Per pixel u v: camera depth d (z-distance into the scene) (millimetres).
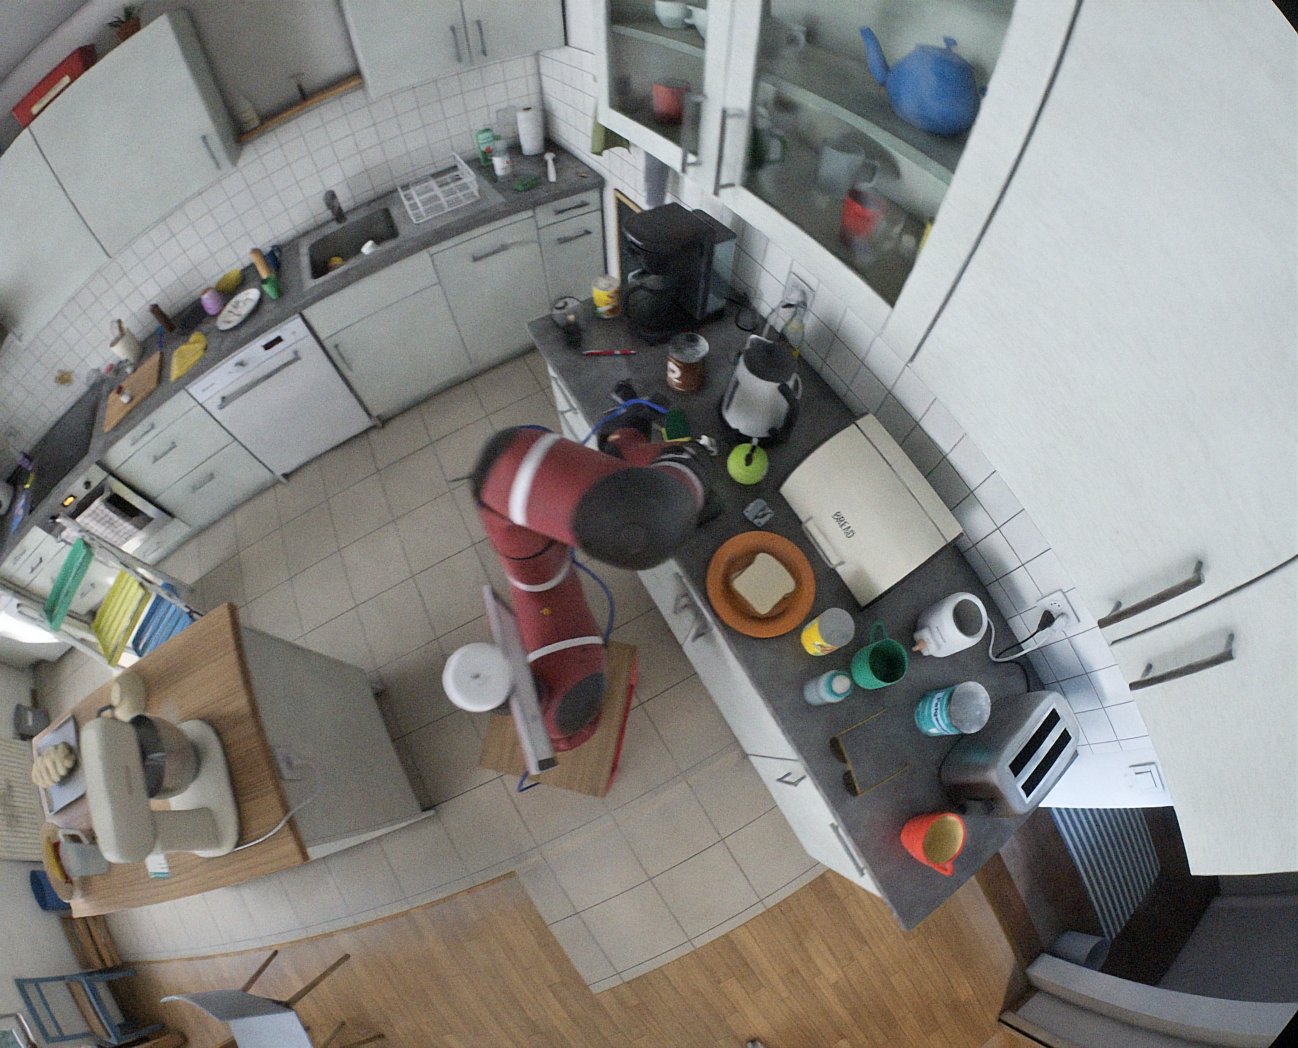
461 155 1821
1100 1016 582
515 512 499
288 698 1117
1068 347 344
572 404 1344
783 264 1145
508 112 1729
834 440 980
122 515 1543
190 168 955
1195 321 199
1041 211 295
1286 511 152
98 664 1755
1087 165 223
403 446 2271
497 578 1990
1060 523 438
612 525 462
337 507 2141
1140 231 211
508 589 1970
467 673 547
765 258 1194
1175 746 309
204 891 691
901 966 1256
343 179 1611
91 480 1329
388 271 1631
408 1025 1176
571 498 473
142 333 1495
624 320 1342
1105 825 1358
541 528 503
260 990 1138
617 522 461
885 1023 1135
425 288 1796
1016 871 1363
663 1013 1251
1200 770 265
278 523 2113
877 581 925
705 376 1251
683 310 1303
